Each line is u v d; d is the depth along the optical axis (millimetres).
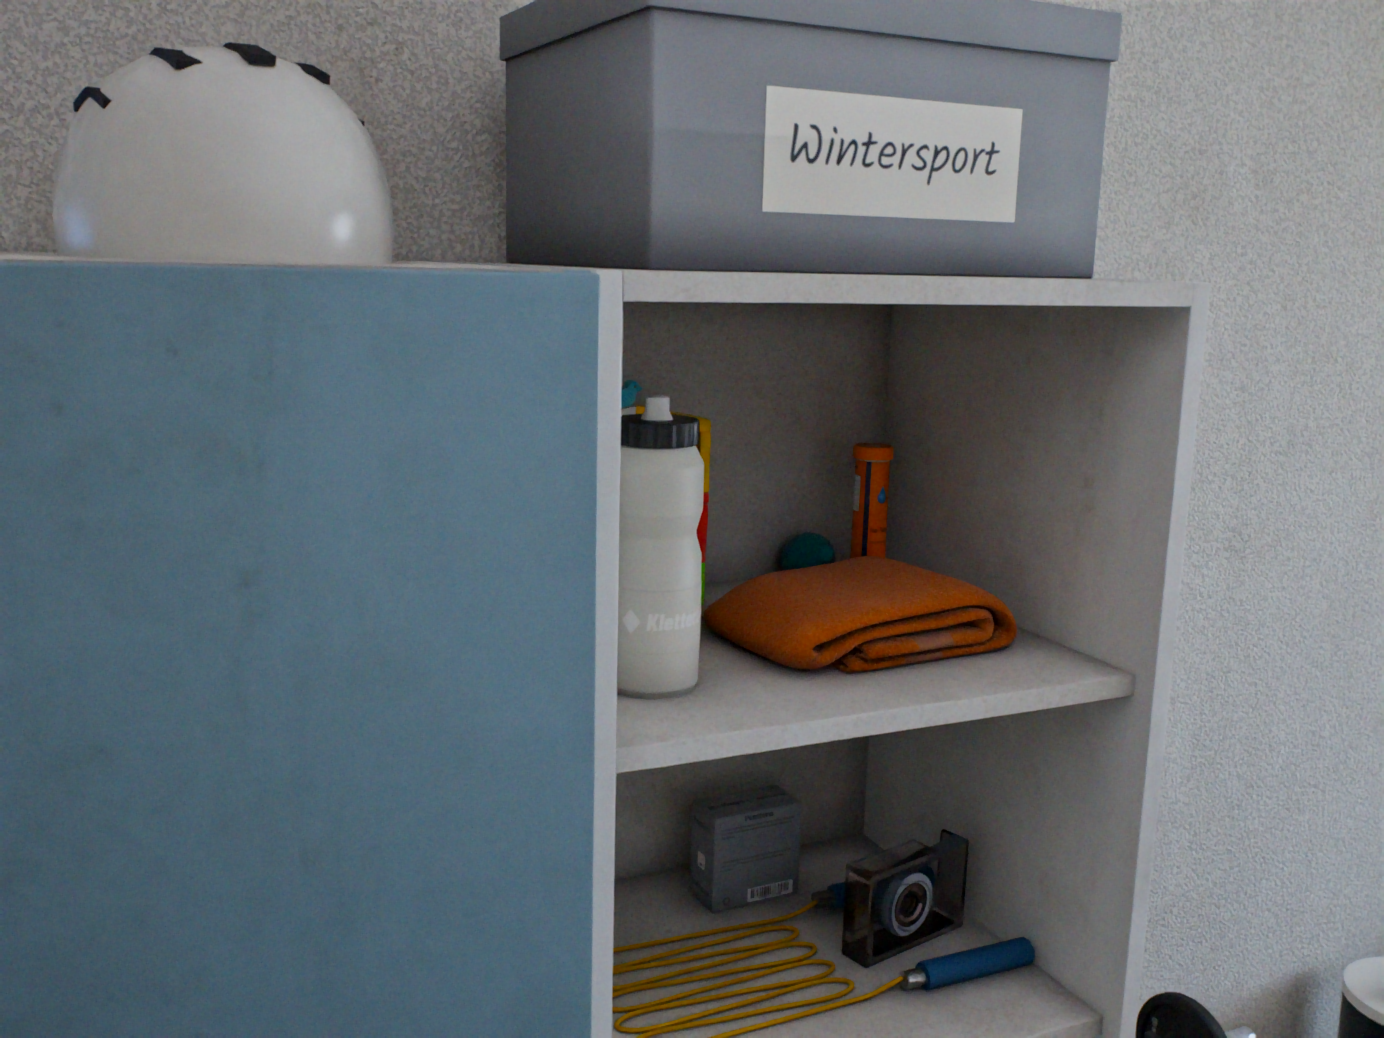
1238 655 1688
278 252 775
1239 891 1774
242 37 1065
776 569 1361
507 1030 839
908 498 1353
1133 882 1084
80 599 684
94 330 663
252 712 733
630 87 868
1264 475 1647
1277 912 1816
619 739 896
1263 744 1739
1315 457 1679
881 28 904
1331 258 1625
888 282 876
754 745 924
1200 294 993
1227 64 1498
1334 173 1600
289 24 1078
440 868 798
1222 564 1645
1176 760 1676
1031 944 1199
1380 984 1788
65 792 699
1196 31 1471
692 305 1265
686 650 980
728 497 1321
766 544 1350
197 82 777
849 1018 1113
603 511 820
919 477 1332
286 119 780
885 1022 1108
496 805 806
